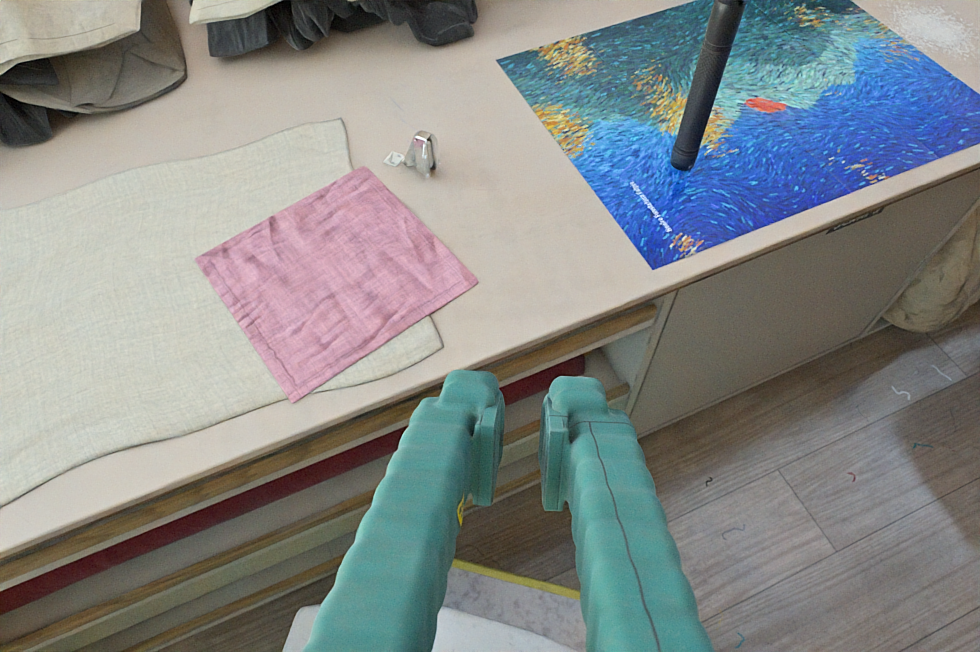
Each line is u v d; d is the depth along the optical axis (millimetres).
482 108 751
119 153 735
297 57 819
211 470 529
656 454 1383
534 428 1049
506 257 631
